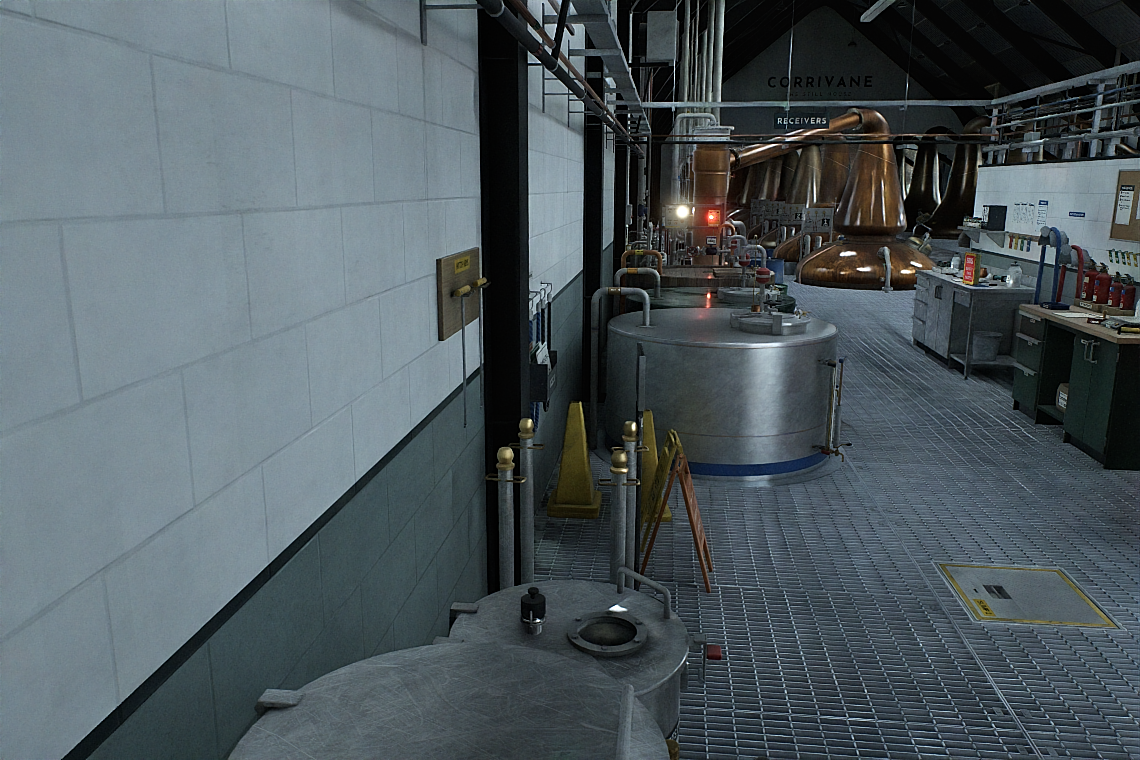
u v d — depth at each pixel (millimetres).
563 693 1137
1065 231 7712
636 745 1038
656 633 1682
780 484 5445
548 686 1152
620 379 5829
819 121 9913
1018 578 4161
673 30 10372
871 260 15865
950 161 40452
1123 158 6744
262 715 1128
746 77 44434
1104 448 5750
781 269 11622
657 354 5509
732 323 5759
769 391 5400
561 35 3603
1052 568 4273
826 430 5562
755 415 5418
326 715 1087
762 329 5612
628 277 11378
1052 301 7712
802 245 18600
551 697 1126
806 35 43670
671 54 10434
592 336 5972
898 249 16146
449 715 1077
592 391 6055
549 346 4889
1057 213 7882
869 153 16233
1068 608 3867
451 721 1064
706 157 14288
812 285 16512
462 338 2869
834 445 5879
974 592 4015
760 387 5382
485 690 1137
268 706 1120
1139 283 6476
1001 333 8822
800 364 5445
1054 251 7920
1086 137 7349
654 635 1675
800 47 43825
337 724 1067
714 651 1648
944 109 43588
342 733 1048
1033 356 6899
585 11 4569
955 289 8656
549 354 4039
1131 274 6591
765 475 5523
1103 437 5764
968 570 4246
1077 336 6171
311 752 1015
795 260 20050
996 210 9036
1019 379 7158
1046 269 8076
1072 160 7601
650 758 1019
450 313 2807
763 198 31889
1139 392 5644
